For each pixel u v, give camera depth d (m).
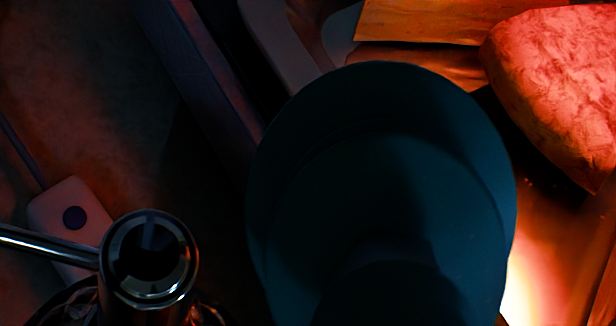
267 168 0.106
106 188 0.453
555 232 0.423
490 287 0.096
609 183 0.445
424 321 0.073
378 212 0.092
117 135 0.470
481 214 0.093
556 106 0.411
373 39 0.449
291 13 0.436
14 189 0.442
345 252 0.092
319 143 0.099
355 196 0.092
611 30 0.434
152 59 0.499
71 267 0.409
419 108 0.102
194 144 0.477
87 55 0.491
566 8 0.435
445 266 0.093
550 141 0.416
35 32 0.491
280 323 0.098
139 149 0.469
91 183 0.453
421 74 0.103
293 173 0.100
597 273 0.417
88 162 0.458
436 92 0.103
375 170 0.092
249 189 0.108
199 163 0.472
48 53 0.486
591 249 0.423
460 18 0.448
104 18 0.506
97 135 0.467
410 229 0.092
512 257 0.411
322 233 0.093
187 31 0.439
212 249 0.449
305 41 0.430
